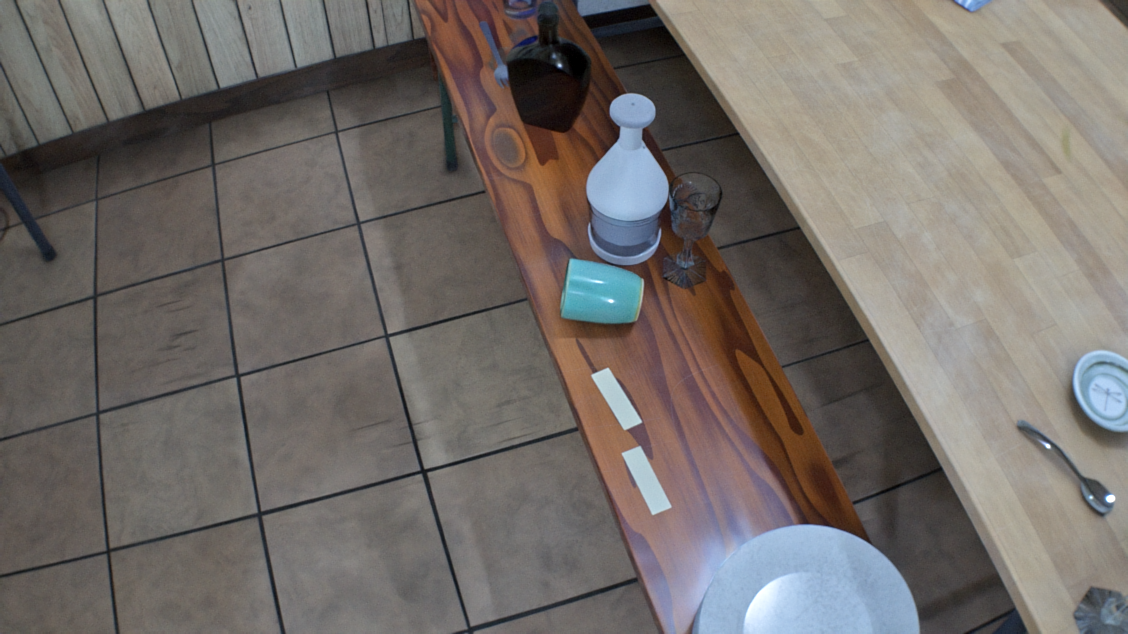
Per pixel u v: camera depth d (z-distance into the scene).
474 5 1.704
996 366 0.892
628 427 1.178
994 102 1.132
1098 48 1.219
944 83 1.151
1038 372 0.886
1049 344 0.906
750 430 1.174
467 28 1.661
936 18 1.239
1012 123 1.109
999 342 0.909
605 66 1.590
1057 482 0.811
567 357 1.242
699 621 0.964
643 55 2.321
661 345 1.252
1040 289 0.949
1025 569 0.761
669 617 1.032
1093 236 0.995
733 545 1.083
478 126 1.504
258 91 2.191
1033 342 0.908
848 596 0.989
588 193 1.264
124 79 2.025
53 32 1.851
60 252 1.972
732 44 1.189
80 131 2.084
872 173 1.050
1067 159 1.072
